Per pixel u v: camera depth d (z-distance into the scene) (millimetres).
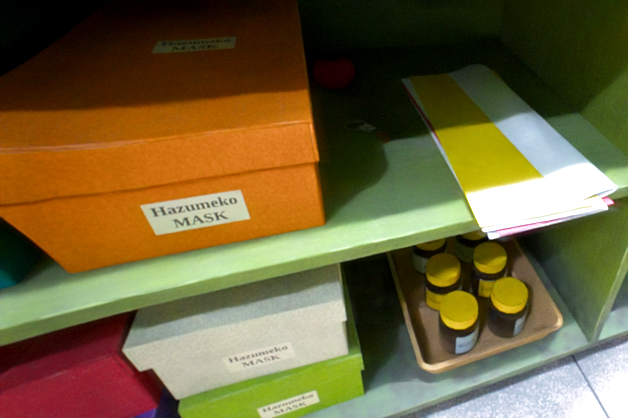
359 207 453
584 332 762
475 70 700
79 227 341
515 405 718
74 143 303
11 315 337
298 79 406
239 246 399
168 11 522
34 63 385
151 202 349
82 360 423
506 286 721
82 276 362
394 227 434
